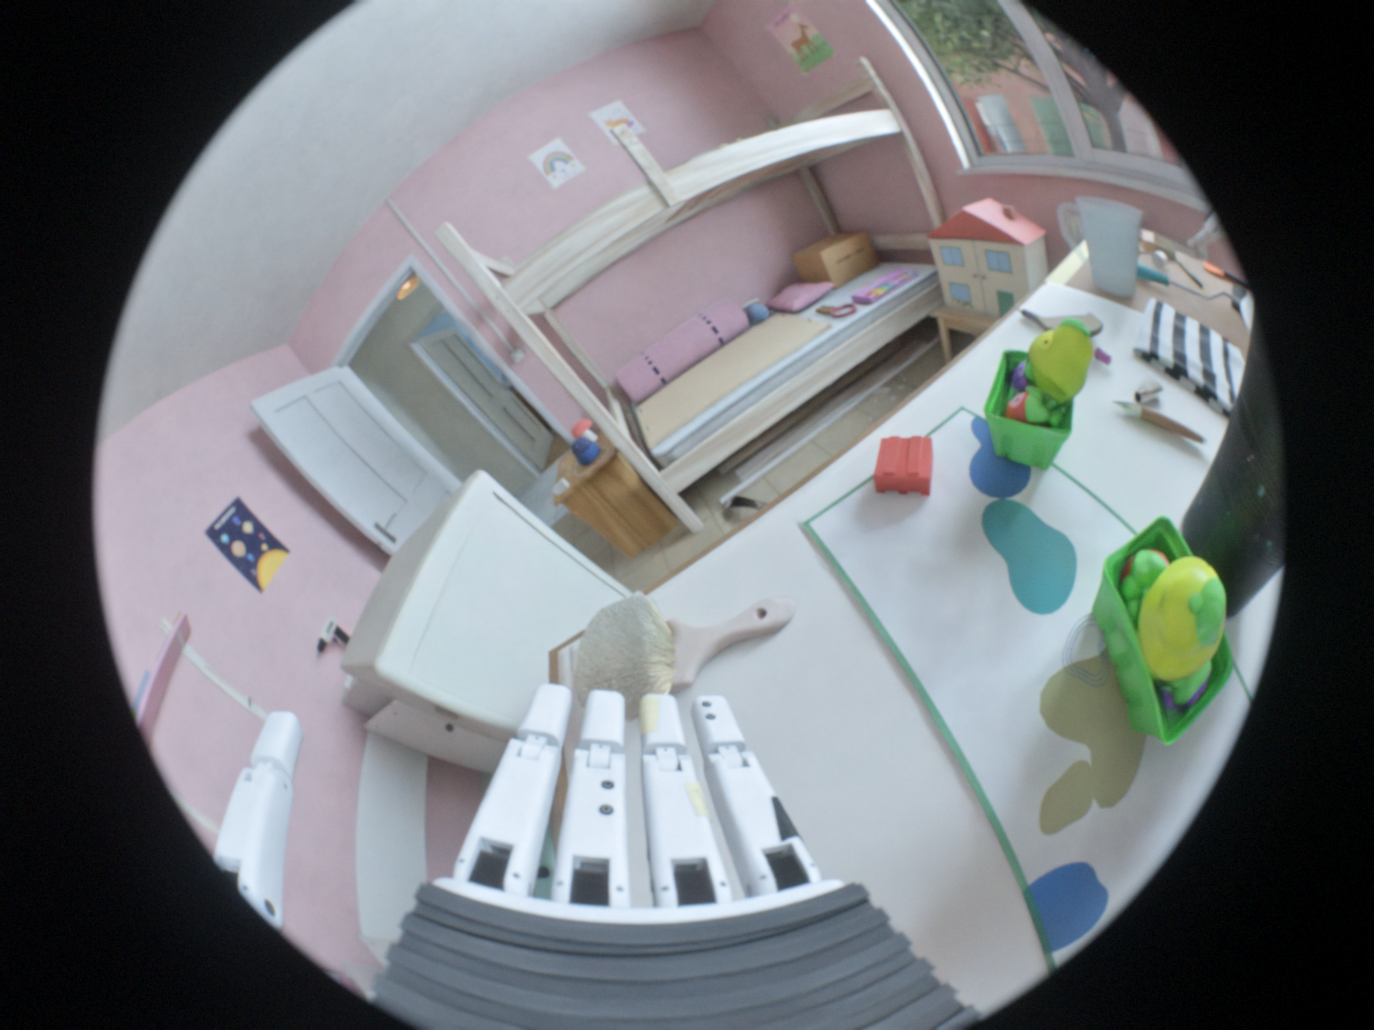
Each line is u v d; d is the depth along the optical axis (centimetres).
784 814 5.7
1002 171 51.6
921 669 16.0
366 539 134.6
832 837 11.9
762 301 201.9
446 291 142.6
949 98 43.2
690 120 121.7
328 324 116.0
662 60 88.5
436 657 38.4
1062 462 16.4
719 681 23.6
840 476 30.2
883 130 72.9
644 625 24.8
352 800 47.3
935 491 23.0
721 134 130.8
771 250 183.3
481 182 113.2
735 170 80.9
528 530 66.4
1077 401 17.2
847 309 137.9
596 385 203.8
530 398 193.7
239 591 47.4
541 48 52.6
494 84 64.0
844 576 23.5
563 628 64.1
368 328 138.2
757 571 28.7
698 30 72.5
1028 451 17.3
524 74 68.2
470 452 312.9
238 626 41.1
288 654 60.3
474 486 56.8
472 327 159.0
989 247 69.0
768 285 196.6
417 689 32.9
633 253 166.0
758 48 73.9
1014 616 13.9
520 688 49.0
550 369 102.9
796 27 47.2
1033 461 17.5
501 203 125.5
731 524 149.9
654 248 167.4
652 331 195.5
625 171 135.3
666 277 179.2
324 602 91.3
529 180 122.8
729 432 136.4
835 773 14.8
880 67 48.5
